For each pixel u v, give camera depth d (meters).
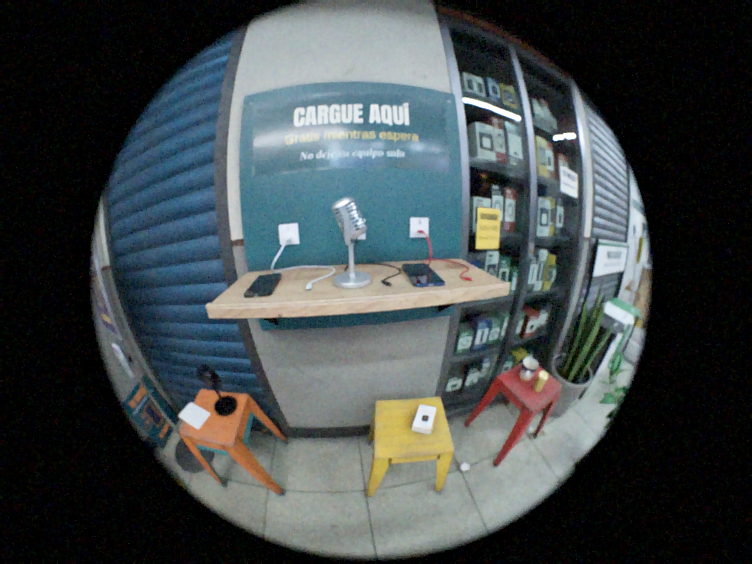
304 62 0.463
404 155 0.588
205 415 0.574
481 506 0.501
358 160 0.578
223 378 0.817
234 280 0.673
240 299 0.425
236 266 0.660
